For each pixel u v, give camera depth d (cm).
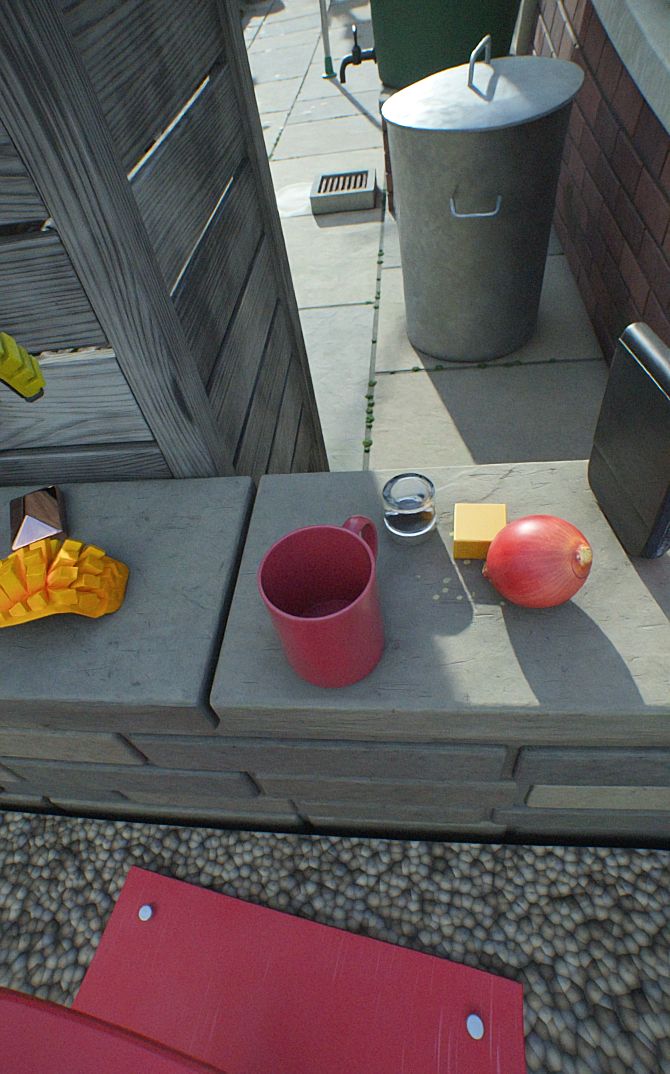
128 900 77.1
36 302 48.5
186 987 70.1
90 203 41.8
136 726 49.9
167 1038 67.7
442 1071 62.8
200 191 63.7
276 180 270.0
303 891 76.3
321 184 244.7
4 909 79.9
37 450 63.8
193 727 48.9
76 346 51.6
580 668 42.4
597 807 66.5
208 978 70.4
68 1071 23.9
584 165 162.1
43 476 65.4
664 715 39.9
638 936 68.2
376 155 273.3
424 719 43.5
